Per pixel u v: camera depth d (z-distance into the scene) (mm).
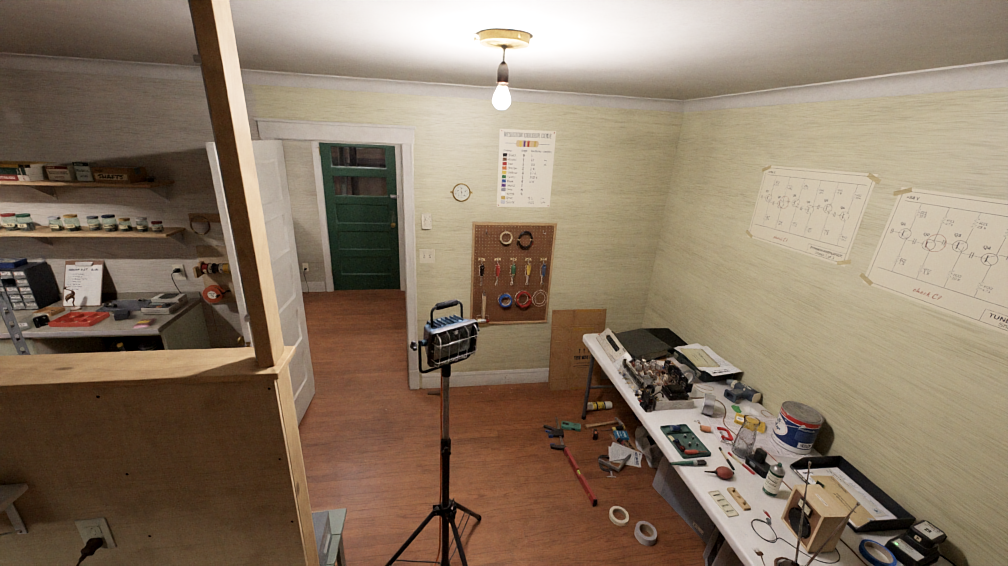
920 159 1524
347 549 2089
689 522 2301
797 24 1004
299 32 1363
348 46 1556
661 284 3257
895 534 1518
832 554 1430
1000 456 1316
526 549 2135
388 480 2512
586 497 2463
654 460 2715
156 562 1137
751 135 2328
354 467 2596
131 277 2757
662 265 3241
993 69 1302
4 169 2235
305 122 2562
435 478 2544
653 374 2367
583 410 3120
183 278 2808
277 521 1152
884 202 1647
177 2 1084
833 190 1854
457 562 2053
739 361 2434
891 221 1621
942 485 1466
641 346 2662
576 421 3121
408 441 2836
